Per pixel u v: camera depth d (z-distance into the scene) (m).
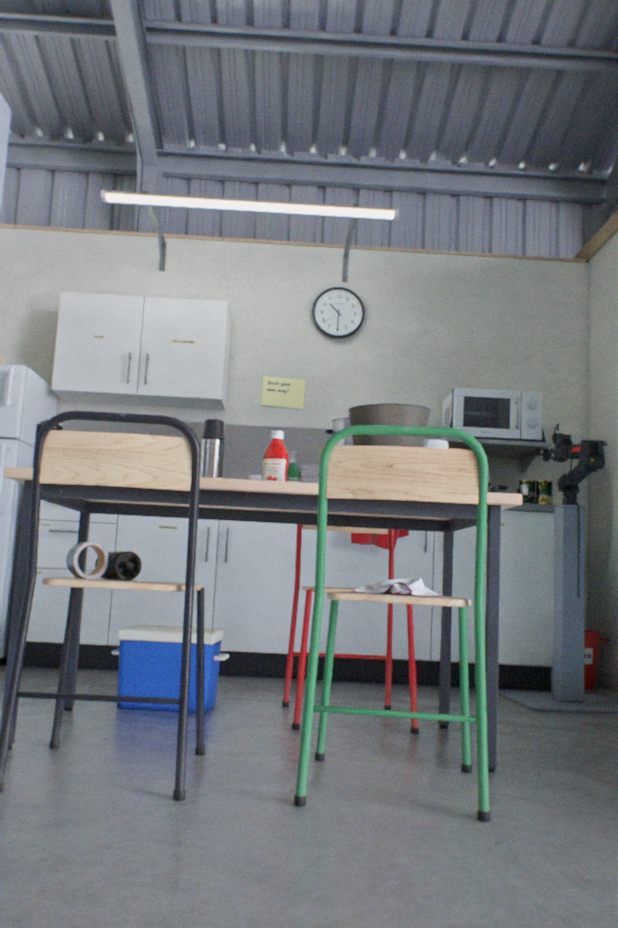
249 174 5.061
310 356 4.712
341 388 4.693
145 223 4.813
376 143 5.105
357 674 3.982
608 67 4.411
